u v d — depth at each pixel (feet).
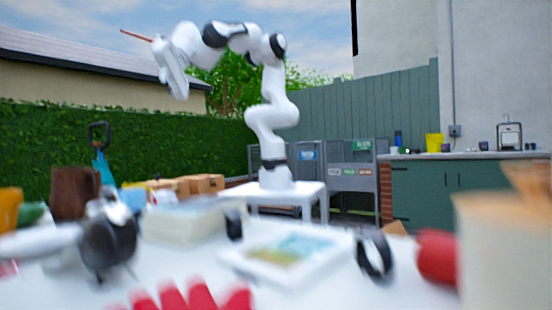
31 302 1.374
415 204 9.451
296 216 12.279
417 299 1.231
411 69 10.939
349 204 12.753
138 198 2.859
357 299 1.255
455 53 10.048
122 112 9.706
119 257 1.450
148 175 10.397
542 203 0.805
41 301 1.379
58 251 2.108
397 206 9.796
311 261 1.575
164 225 2.147
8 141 7.350
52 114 8.118
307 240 1.957
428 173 9.169
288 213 12.533
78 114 8.641
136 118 10.086
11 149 7.393
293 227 2.216
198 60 3.400
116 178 9.492
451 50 10.077
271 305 1.242
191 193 7.952
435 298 1.232
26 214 2.743
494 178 8.164
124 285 1.503
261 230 2.374
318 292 1.331
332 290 1.343
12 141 7.413
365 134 12.144
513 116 9.206
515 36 9.071
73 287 1.510
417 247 1.372
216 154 13.053
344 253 1.693
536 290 0.707
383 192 10.047
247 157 14.630
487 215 0.786
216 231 2.288
